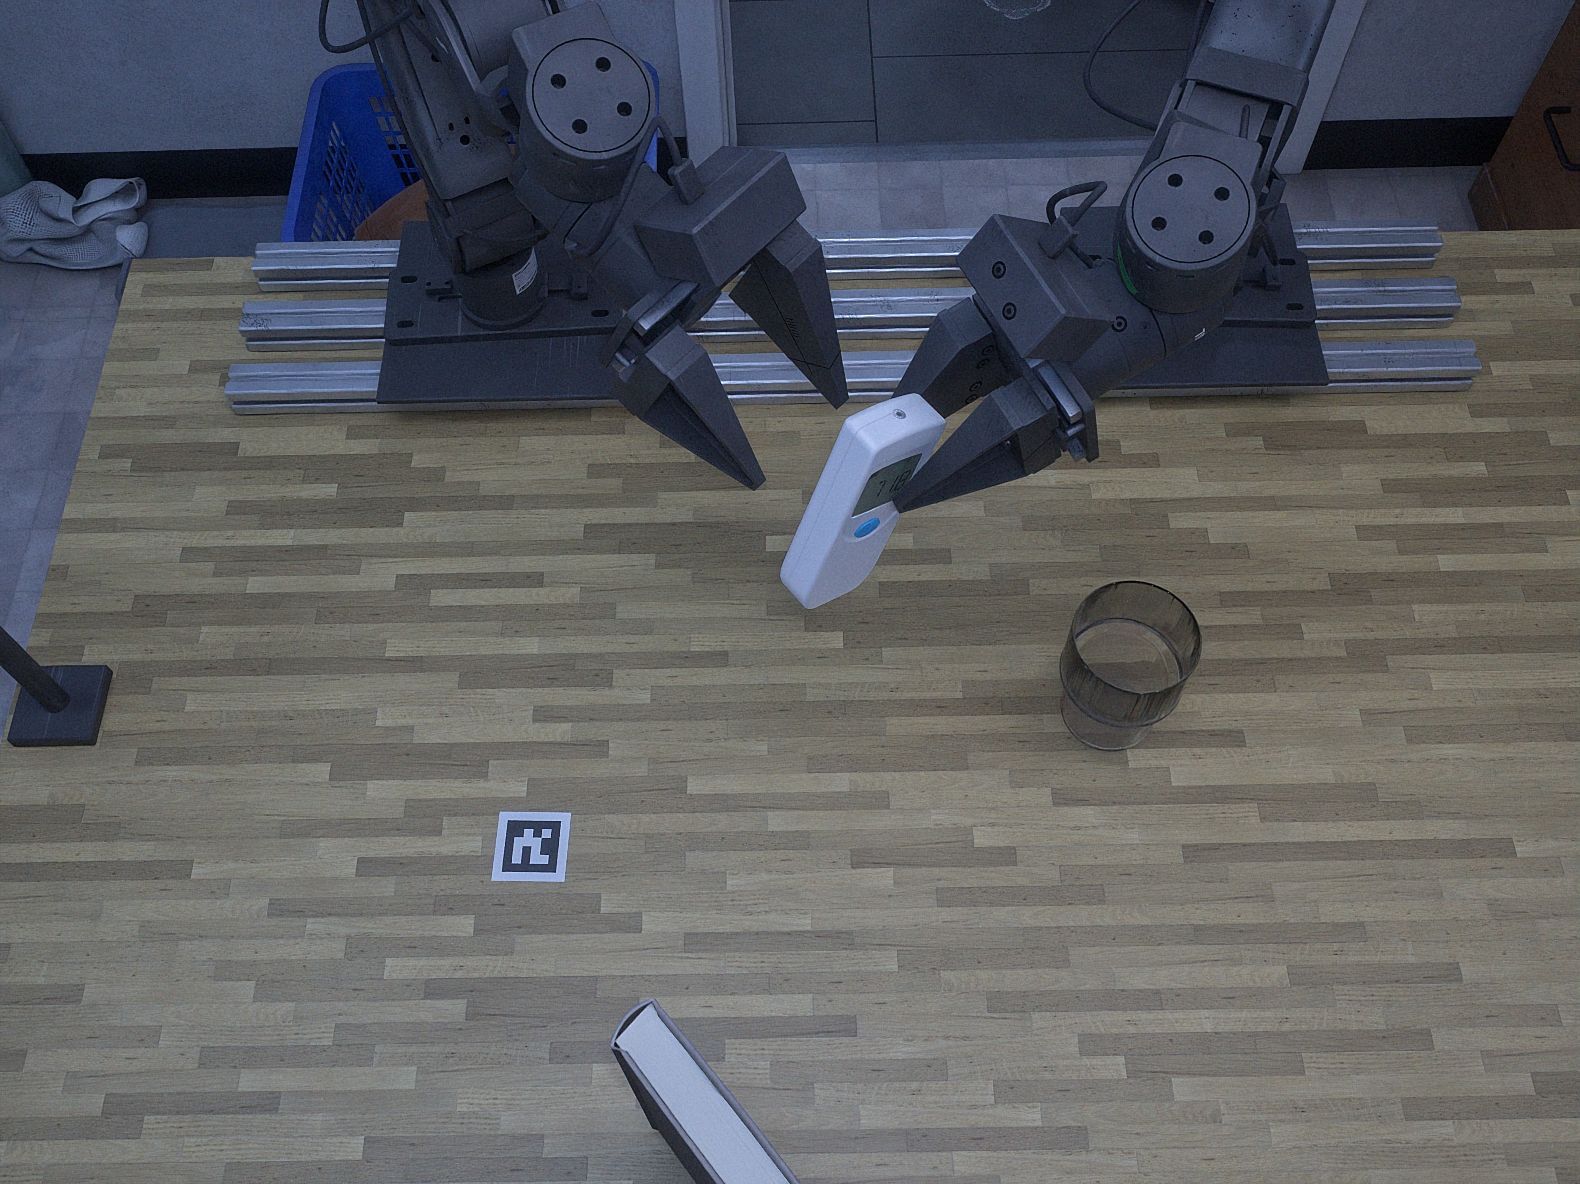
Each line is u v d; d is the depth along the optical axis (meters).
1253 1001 0.951
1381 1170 0.899
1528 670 1.064
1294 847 1.002
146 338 1.240
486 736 1.053
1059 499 1.144
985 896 0.989
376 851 1.012
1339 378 1.171
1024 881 0.993
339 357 1.226
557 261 1.212
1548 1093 0.920
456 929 0.984
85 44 2.122
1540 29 2.141
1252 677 1.065
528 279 1.154
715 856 1.006
